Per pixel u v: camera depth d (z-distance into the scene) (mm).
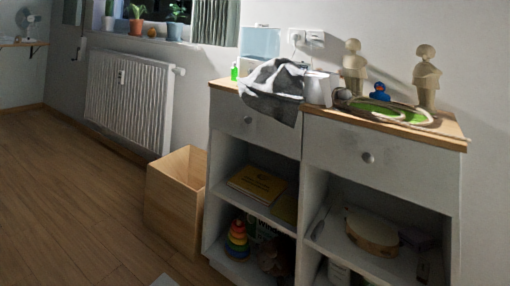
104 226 1426
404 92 1137
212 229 1267
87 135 2443
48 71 3029
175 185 1351
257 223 1288
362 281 1131
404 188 810
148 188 1459
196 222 1267
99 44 2484
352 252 942
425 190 782
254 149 1498
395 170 827
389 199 1127
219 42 1555
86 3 2675
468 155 1009
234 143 1405
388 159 839
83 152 2148
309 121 985
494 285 944
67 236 1348
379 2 1216
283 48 1460
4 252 1237
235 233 1210
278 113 1046
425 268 873
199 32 1635
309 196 1045
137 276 1168
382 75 1187
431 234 1042
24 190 1660
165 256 1275
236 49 1630
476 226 982
